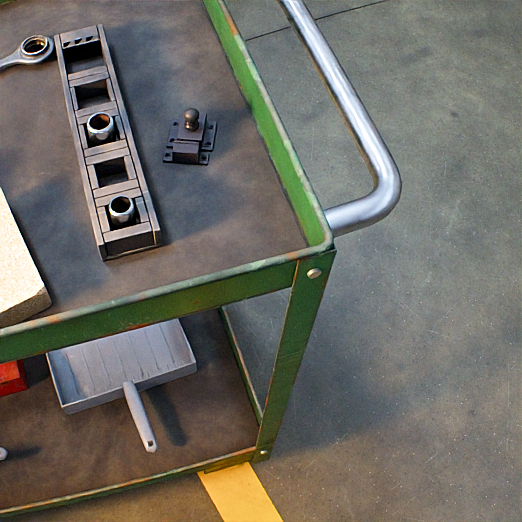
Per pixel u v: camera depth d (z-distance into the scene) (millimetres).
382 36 1957
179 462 1123
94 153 602
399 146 1746
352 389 1417
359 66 1883
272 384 802
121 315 530
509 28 2041
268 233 607
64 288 568
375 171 591
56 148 640
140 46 714
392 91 1844
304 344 716
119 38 720
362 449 1353
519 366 1461
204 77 695
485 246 1613
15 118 656
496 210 1669
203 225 607
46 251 584
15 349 520
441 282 1556
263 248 599
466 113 1826
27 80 683
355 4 2025
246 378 1155
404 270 1566
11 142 641
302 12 681
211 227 606
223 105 677
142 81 688
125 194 582
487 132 1798
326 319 1493
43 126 653
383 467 1335
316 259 551
